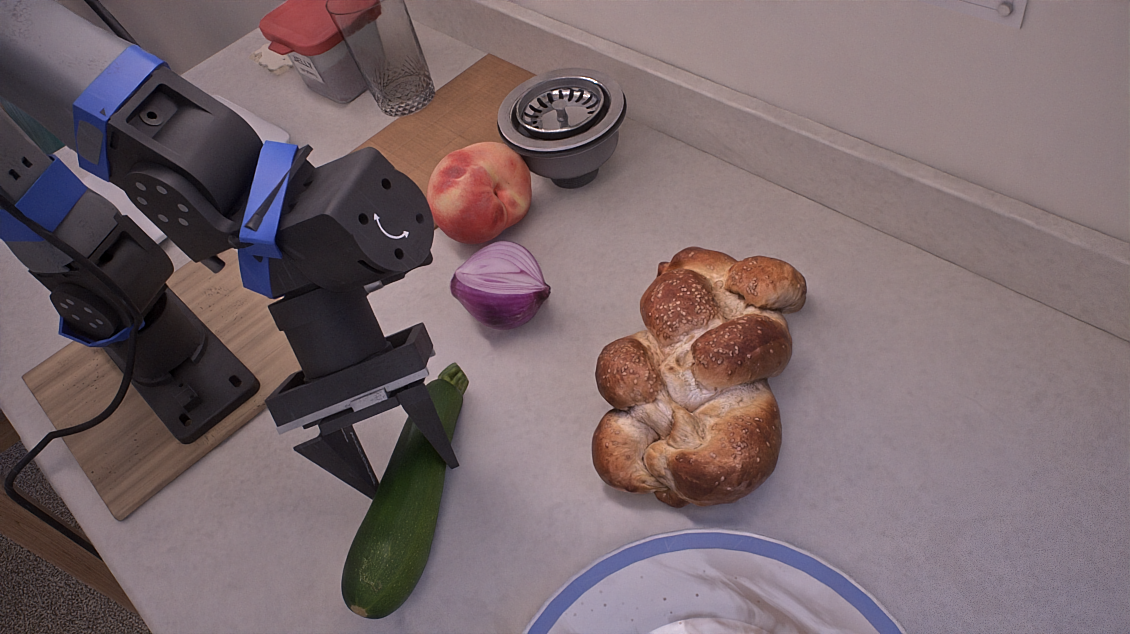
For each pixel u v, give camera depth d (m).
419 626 0.564
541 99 0.789
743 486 0.546
